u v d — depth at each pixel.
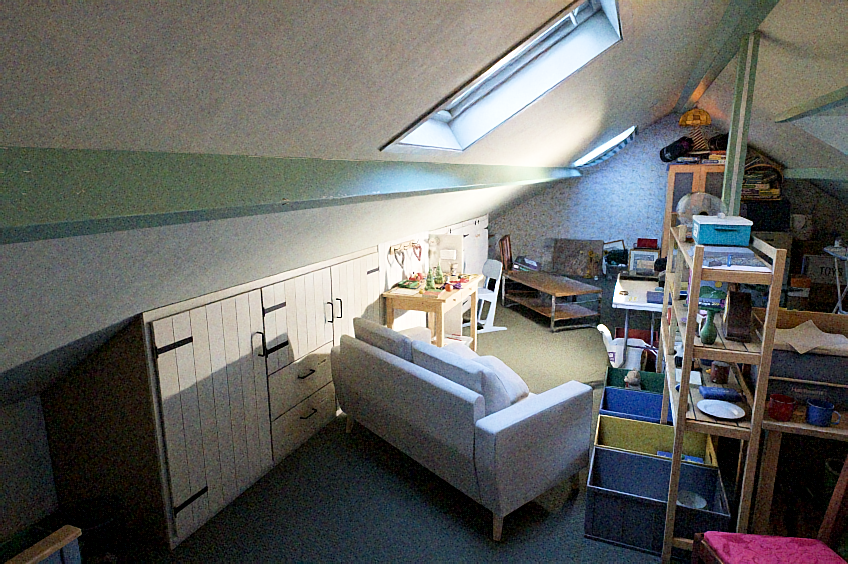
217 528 2.570
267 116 1.182
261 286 2.870
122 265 1.563
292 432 3.211
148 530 2.472
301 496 2.821
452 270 4.905
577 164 7.539
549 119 3.076
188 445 2.441
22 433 2.534
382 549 2.423
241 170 1.267
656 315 6.311
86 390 2.445
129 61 0.788
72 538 1.470
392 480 2.964
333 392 3.630
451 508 2.716
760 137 6.429
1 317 1.438
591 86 2.835
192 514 2.497
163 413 2.294
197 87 0.940
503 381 2.714
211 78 0.937
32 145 0.847
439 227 5.417
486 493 2.423
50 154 0.871
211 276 2.253
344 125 1.475
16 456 2.516
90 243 1.304
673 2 2.135
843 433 1.956
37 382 2.349
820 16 2.607
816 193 7.427
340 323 3.647
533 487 2.522
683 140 7.688
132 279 1.731
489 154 3.089
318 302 3.369
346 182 1.679
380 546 2.443
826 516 1.828
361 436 3.457
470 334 5.606
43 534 2.150
